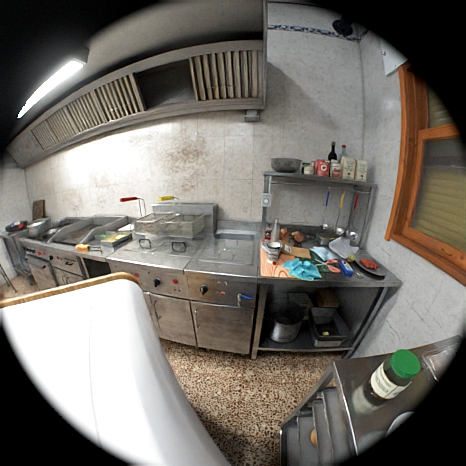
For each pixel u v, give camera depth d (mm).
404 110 601
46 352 156
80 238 1265
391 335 732
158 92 1201
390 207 886
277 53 975
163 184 1533
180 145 1383
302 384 965
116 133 1396
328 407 349
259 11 484
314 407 420
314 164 1160
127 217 1692
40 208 1843
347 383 299
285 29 860
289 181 1372
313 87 1050
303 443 396
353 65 891
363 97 992
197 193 1521
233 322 1001
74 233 1398
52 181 1718
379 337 835
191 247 1149
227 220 1565
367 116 1010
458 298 360
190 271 878
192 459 93
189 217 1409
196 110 1180
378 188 1008
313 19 762
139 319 288
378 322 885
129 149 1445
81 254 993
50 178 1706
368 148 1080
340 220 1415
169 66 1065
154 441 101
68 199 1773
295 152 1279
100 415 109
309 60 957
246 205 1499
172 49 843
